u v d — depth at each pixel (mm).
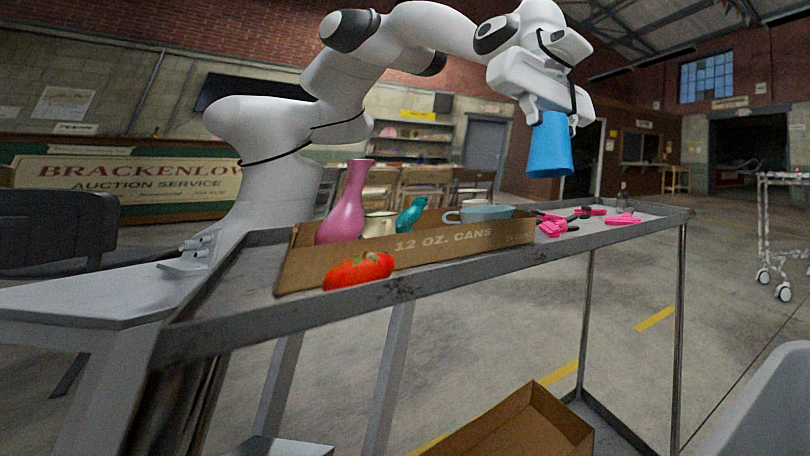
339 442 917
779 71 7386
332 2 5679
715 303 1905
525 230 549
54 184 2996
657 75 10546
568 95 497
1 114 3510
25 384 1099
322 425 972
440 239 444
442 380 1183
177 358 218
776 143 13423
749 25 8278
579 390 916
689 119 9084
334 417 1003
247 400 1060
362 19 588
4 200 1047
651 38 10014
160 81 4286
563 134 425
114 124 4007
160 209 3407
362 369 1229
